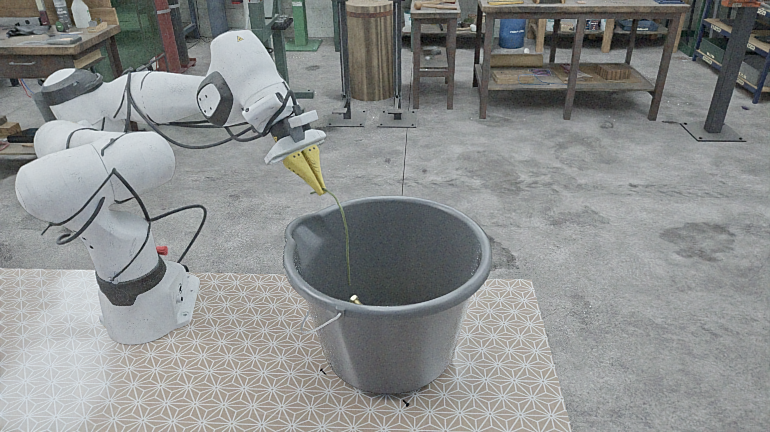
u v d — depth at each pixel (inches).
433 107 186.60
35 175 35.18
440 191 136.74
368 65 186.34
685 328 94.42
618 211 127.51
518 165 148.42
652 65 224.37
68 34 131.12
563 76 181.84
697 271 107.90
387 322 32.98
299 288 33.75
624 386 83.91
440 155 154.39
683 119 174.67
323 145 161.24
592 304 100.04
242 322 45.26
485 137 164.61
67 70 46.22
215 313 46.24
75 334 44.30
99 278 41.30
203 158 154.82
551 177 142.28
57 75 45.68
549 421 36.64
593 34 260.23
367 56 184.87
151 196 136.55
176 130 172.48
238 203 133.01
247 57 38.06
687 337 92.58
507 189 137.15
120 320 42.59
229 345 43.04
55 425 36.87
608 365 87.55
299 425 36.64
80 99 46.07
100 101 47.05
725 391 82.81
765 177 140.76
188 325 45.03
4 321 45.71
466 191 136.56
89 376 40.51
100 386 39.69
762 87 182.75
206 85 39.61
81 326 45.09
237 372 40.66
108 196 37.75
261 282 49.72
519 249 115.08
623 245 115.80
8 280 50.44
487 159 151.82
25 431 36.49
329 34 271.20
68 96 45.47
